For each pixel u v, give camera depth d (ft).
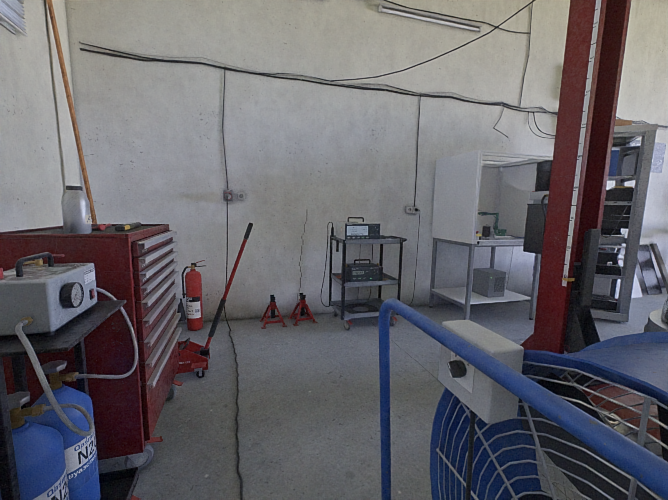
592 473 2.042
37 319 2.571
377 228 9.763
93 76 8.533
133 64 8.745
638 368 1.464
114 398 4.012
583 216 7.400
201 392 6.373
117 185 9.028
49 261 3.070
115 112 8.779
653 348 1.793
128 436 4.121
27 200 6.590
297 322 10.115
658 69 14.201
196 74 9.200
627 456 0.844
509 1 11.684
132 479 3.948
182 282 9.282
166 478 4.357
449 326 2.012
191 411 5.781
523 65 12.221
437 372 7.337
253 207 10.147
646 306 12.890
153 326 4.546
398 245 11.775
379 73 10.696
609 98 6.833
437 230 11.531
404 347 8.629
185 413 5.722
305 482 4.336
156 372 4.478
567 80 6.916
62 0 8.042
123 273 3.850
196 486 4.242
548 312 7.448
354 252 11.324
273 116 9.942
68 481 3.242
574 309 7.035
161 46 8.869
